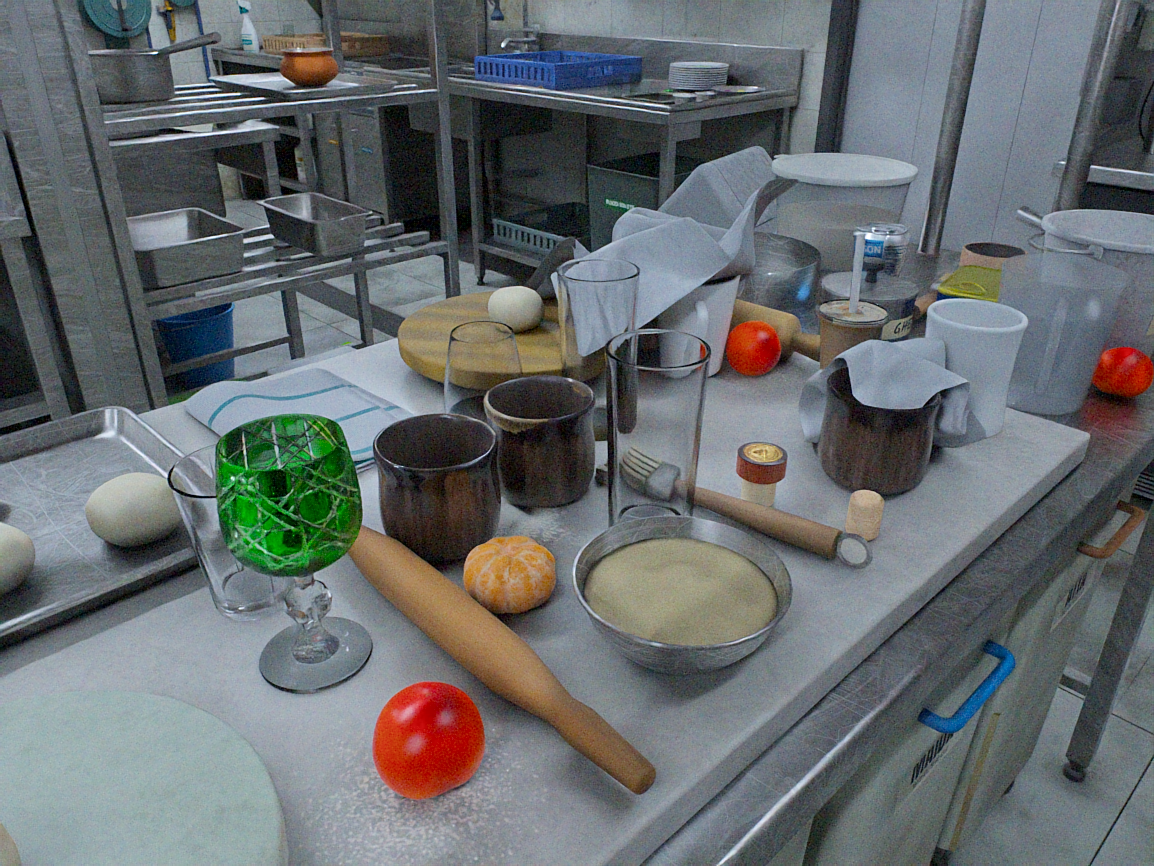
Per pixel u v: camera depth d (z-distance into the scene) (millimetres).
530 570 559
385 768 431
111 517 616
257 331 3488
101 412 796
